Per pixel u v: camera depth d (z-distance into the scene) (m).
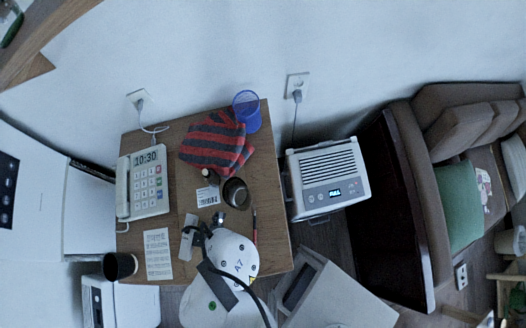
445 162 0.873
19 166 0.323
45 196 0.433
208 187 0.565
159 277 0.486
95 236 0.677
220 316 0.220
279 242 0.521
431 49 0.523
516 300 0.660
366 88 0.708
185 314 0.210
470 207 0.660
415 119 0.765
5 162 0.263
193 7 0.329
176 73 0.472
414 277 0.645
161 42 0.376
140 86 0.469
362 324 0.454
